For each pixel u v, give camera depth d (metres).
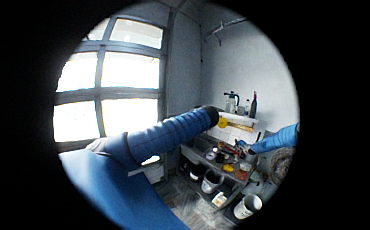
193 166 1.283
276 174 0.311
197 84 1.313
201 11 0.829
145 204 0.087
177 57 0.969
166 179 1.261
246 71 0.695
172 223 0.060
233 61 0.797
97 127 0.582
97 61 0.431
